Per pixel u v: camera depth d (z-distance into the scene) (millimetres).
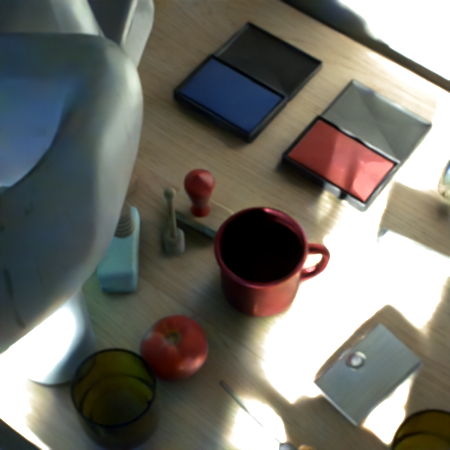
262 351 1018
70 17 538
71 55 462
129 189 1103
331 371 997
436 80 1225
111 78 461
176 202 1086
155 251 1079
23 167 473
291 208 1105
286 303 1027
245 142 1151
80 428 977
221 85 1176
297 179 1124
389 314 1037
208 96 1168
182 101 1173
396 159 1117
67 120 432
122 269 1029
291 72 1199
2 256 401
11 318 415
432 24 1153
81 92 444
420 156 1139
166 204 1109
